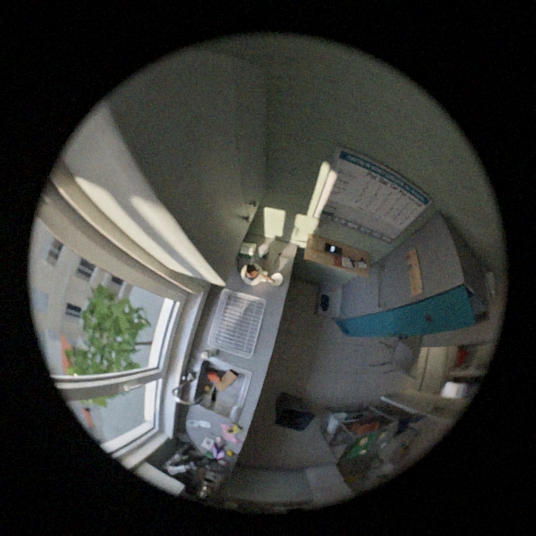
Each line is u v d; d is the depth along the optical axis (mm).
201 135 177
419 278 570
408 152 284
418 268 590
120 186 123
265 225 1176
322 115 331
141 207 176
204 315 1057
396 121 193
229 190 383
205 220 317
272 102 321
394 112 161
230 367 913
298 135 458
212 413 744
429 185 339
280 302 1105
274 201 908
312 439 1160
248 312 1075
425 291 510
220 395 945
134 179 116
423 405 568
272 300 1111
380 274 1046
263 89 242
